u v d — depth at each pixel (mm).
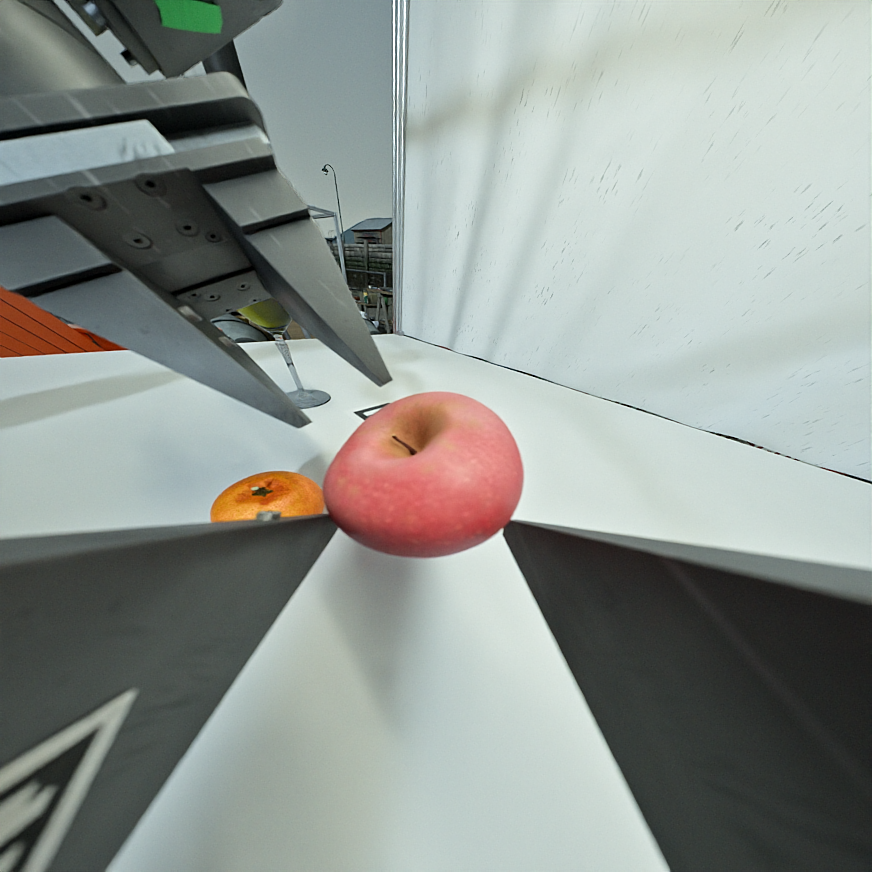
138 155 55
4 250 53
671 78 251
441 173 445
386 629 125
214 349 72
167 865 72
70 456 202
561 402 419
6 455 195
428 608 135
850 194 222
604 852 80
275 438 251
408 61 390
